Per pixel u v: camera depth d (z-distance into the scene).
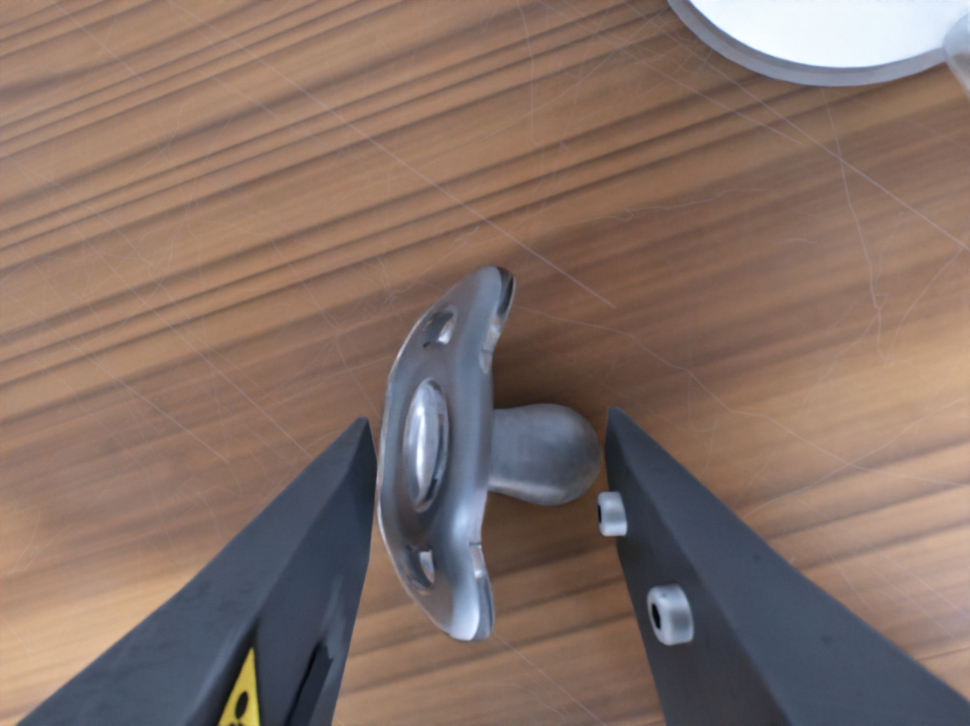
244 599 0.064
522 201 0.110
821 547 0.102
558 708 0.108
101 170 0.122
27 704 0.122
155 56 0.121
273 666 0.066
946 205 0.101
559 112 0.110
